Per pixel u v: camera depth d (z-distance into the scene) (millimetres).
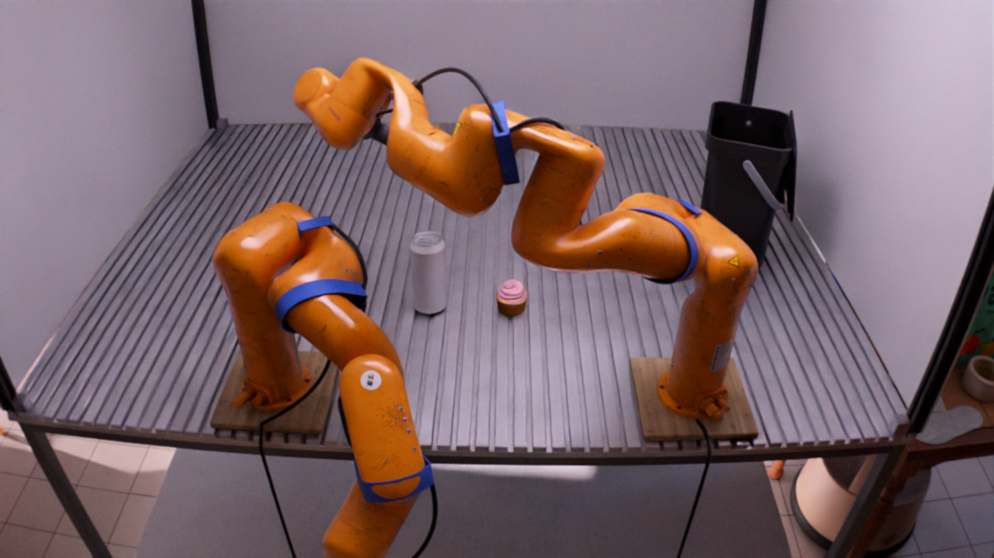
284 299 1052
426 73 2170
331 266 1097
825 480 1945
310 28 2087
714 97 2202
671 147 2145
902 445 1214
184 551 1682
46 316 1341
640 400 1252
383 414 933
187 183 1920
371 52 2132
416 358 1354
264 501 1840
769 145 1664
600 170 960
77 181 1456
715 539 1767
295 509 1825
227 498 1838
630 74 2168
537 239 970
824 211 1660
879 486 1276
